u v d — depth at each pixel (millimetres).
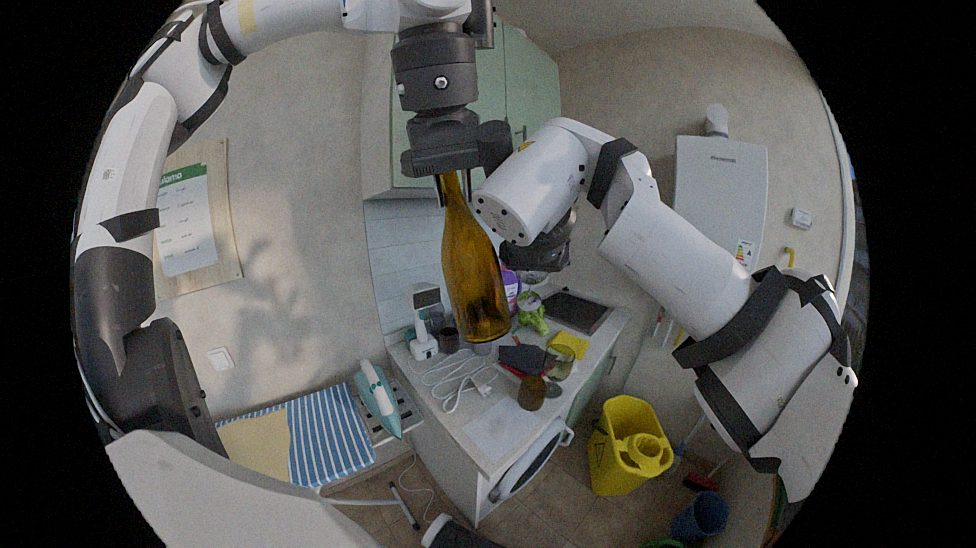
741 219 403
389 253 739
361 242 671
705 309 96
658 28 418
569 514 705
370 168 506
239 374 463
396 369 765
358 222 646
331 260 620
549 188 145
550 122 156
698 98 481
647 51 548
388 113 356
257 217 438
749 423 52
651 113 706
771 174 321
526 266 338
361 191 623
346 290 677
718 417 73
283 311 548
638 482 620
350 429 467
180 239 278
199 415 56
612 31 595
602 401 1315
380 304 766
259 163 397
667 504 555
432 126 194
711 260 92
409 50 123
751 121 309
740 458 410
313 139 475
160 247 230
